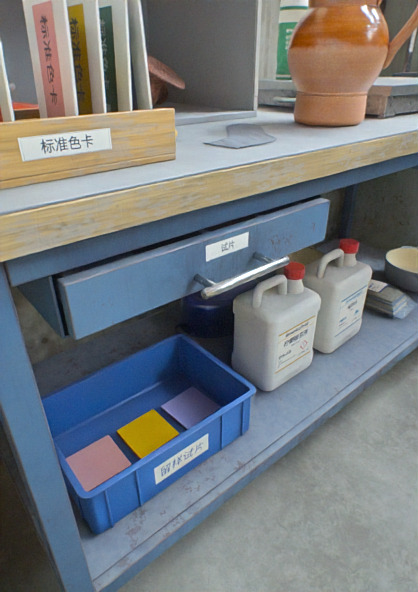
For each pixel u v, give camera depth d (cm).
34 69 43.8
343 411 127.0
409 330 125.9
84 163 40.6
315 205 59.3
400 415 125.3
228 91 85.7
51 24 37.8
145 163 44.9
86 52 40.2
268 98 99.3
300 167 52.0
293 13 91.8
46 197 34.5
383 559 89.3
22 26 82.8
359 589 84.4
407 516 97.6
